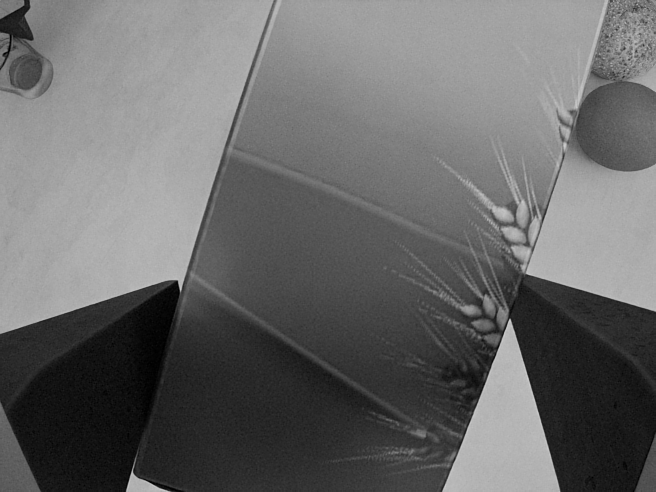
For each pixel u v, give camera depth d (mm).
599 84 376
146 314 96
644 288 364
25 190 441
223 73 419
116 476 79
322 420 93
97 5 441
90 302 425
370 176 88
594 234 371
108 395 79
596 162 351
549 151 90
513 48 87
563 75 88
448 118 88
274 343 91
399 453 94
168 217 419
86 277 427
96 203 429
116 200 427
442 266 91
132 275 421
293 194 88
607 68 356
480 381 93
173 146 422
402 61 86
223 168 87
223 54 420
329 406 92
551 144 89
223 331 90
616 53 346
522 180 90
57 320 83
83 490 69
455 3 86
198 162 418
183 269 415
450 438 94
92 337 75
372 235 89
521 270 92
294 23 85
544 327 87
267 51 86
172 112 424
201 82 421
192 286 89
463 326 92
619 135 322
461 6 86
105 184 429
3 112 450
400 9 85
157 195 421
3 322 437
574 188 375
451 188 89
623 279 367
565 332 78
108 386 79
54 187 436
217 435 92
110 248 425
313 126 87
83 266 428
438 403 93
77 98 438
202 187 416
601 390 65
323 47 86
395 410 93
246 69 416
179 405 91
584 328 71
